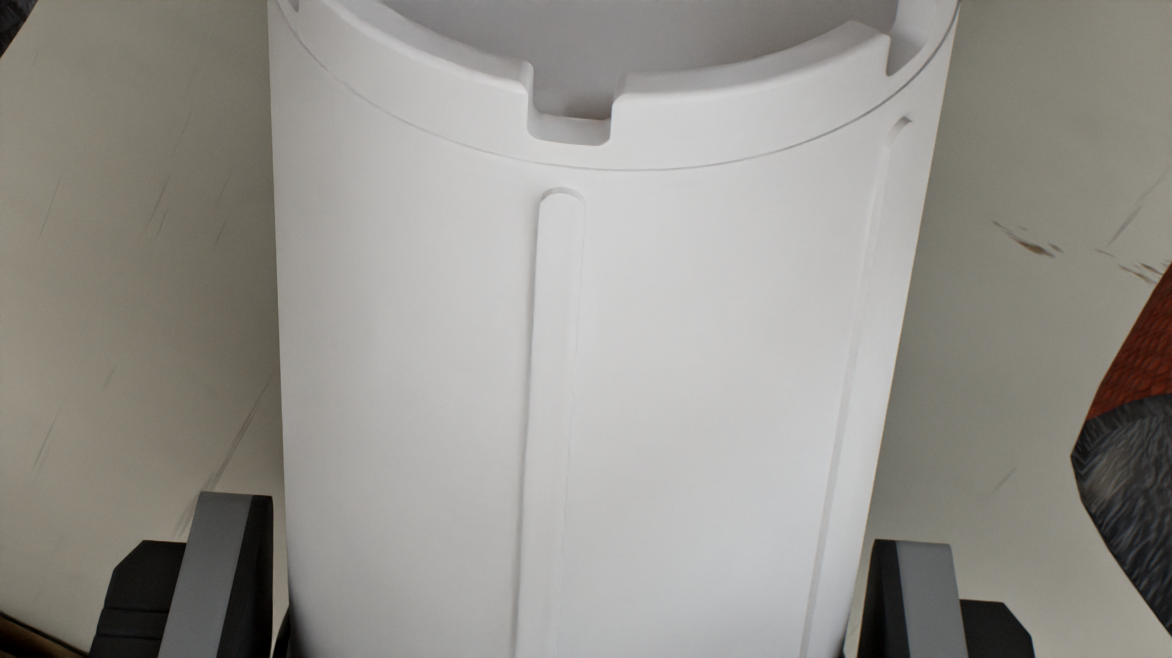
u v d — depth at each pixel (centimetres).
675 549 22.2
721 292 20.3
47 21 27.3
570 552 22.2
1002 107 24.6
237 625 24.9
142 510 32.3
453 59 19.3
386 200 20.5
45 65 27.7
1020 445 27.4
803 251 20.4
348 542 23.6
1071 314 26.0
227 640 24.7
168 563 26.4
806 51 19.3
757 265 20.2
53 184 28.9
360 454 22.7
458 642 23.4
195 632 24.8
